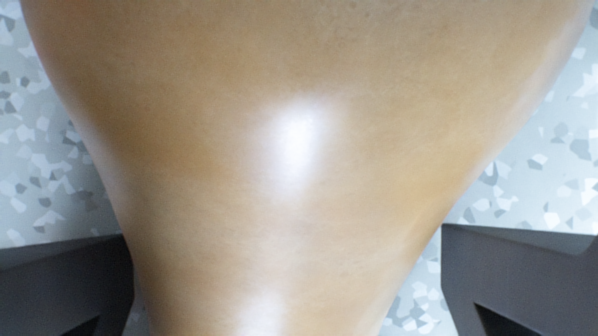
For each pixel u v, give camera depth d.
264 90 0.105
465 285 0.148
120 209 0.136
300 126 0.107
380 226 0.125
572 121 0.171
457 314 0.153
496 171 0.176
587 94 0.170
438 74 0.106
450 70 0.107
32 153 0.183
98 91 0.114
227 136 0.110
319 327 0.143
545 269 0.116
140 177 0.122
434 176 0.119
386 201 0.120
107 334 0.147
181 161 0.116
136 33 0.107
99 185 0.184
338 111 0.106
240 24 0.103
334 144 0.109
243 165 0.113
